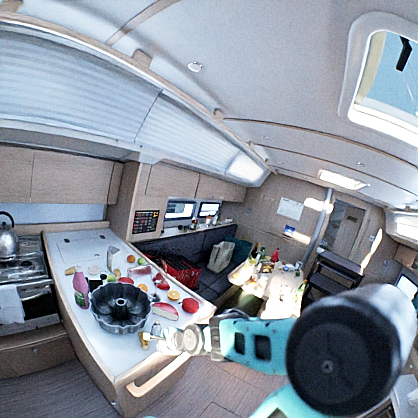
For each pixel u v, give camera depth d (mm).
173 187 1480
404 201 985
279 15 207
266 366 122
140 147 953
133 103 716
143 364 390
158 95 780
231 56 428
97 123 665
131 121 784
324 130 711
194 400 751
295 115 698
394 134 387
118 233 1273
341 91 380
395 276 1557
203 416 618
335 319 75
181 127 1034
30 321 487
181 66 547
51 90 400
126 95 657
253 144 1468
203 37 357
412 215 1035
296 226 2560
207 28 314
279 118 800
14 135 456
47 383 388
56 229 946
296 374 79
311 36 233
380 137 477
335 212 4019
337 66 287
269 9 199
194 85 699
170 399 718
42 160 700
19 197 622
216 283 1798
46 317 586
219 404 741
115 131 757
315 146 977
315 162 1329
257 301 2299
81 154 995
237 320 220
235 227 3020
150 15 261
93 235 1139
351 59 227
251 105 763
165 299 786
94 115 624
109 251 835
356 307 66
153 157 1074
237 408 710
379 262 1763
